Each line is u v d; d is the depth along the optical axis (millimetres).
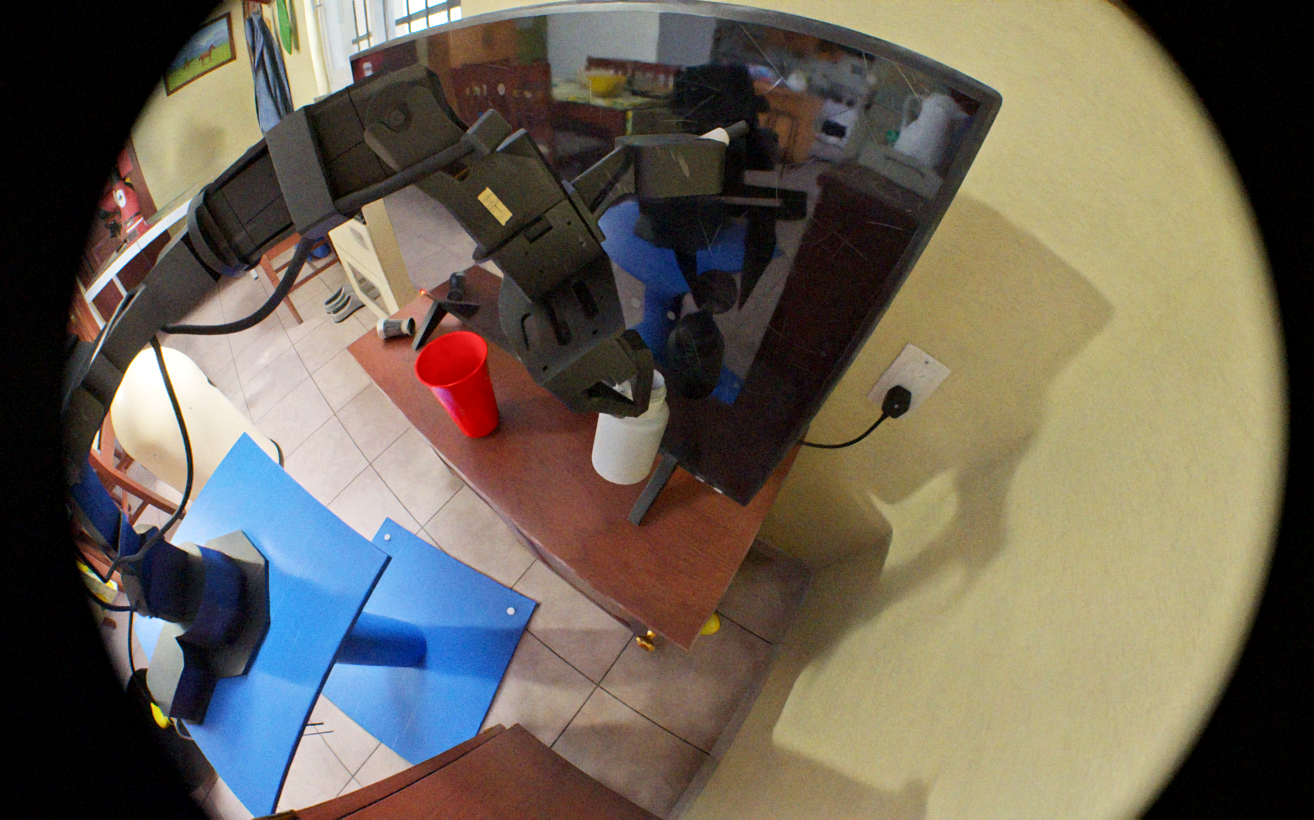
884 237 165
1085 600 182
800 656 680
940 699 278
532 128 230
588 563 412
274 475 360
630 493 474
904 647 400
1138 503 167
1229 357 90
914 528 575
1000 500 380
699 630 383
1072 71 124
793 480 733
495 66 199
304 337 1226
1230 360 88
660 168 141
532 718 672
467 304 496
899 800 217
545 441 500
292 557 309
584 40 162
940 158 123
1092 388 278
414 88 77
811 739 431
